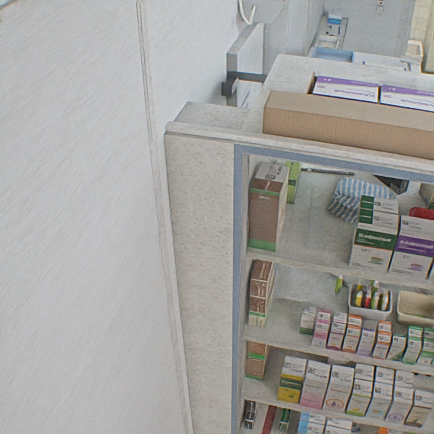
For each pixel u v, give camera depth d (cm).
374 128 88.9
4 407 59.0
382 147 90.8
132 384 104.2
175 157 100.6
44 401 68.7
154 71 88.1
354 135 90.9
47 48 56.2
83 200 71.7
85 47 64.3
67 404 76.0
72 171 67.3
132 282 95.4
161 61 90.3
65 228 68.0
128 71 78.1
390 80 115.9
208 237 111.5
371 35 383.1
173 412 141.8
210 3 111.1
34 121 56.7
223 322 128.5
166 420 135.7
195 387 152.5
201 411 161.4
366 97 99.0
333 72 118.7
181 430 155.6
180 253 117.0
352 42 391.1
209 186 102.8
